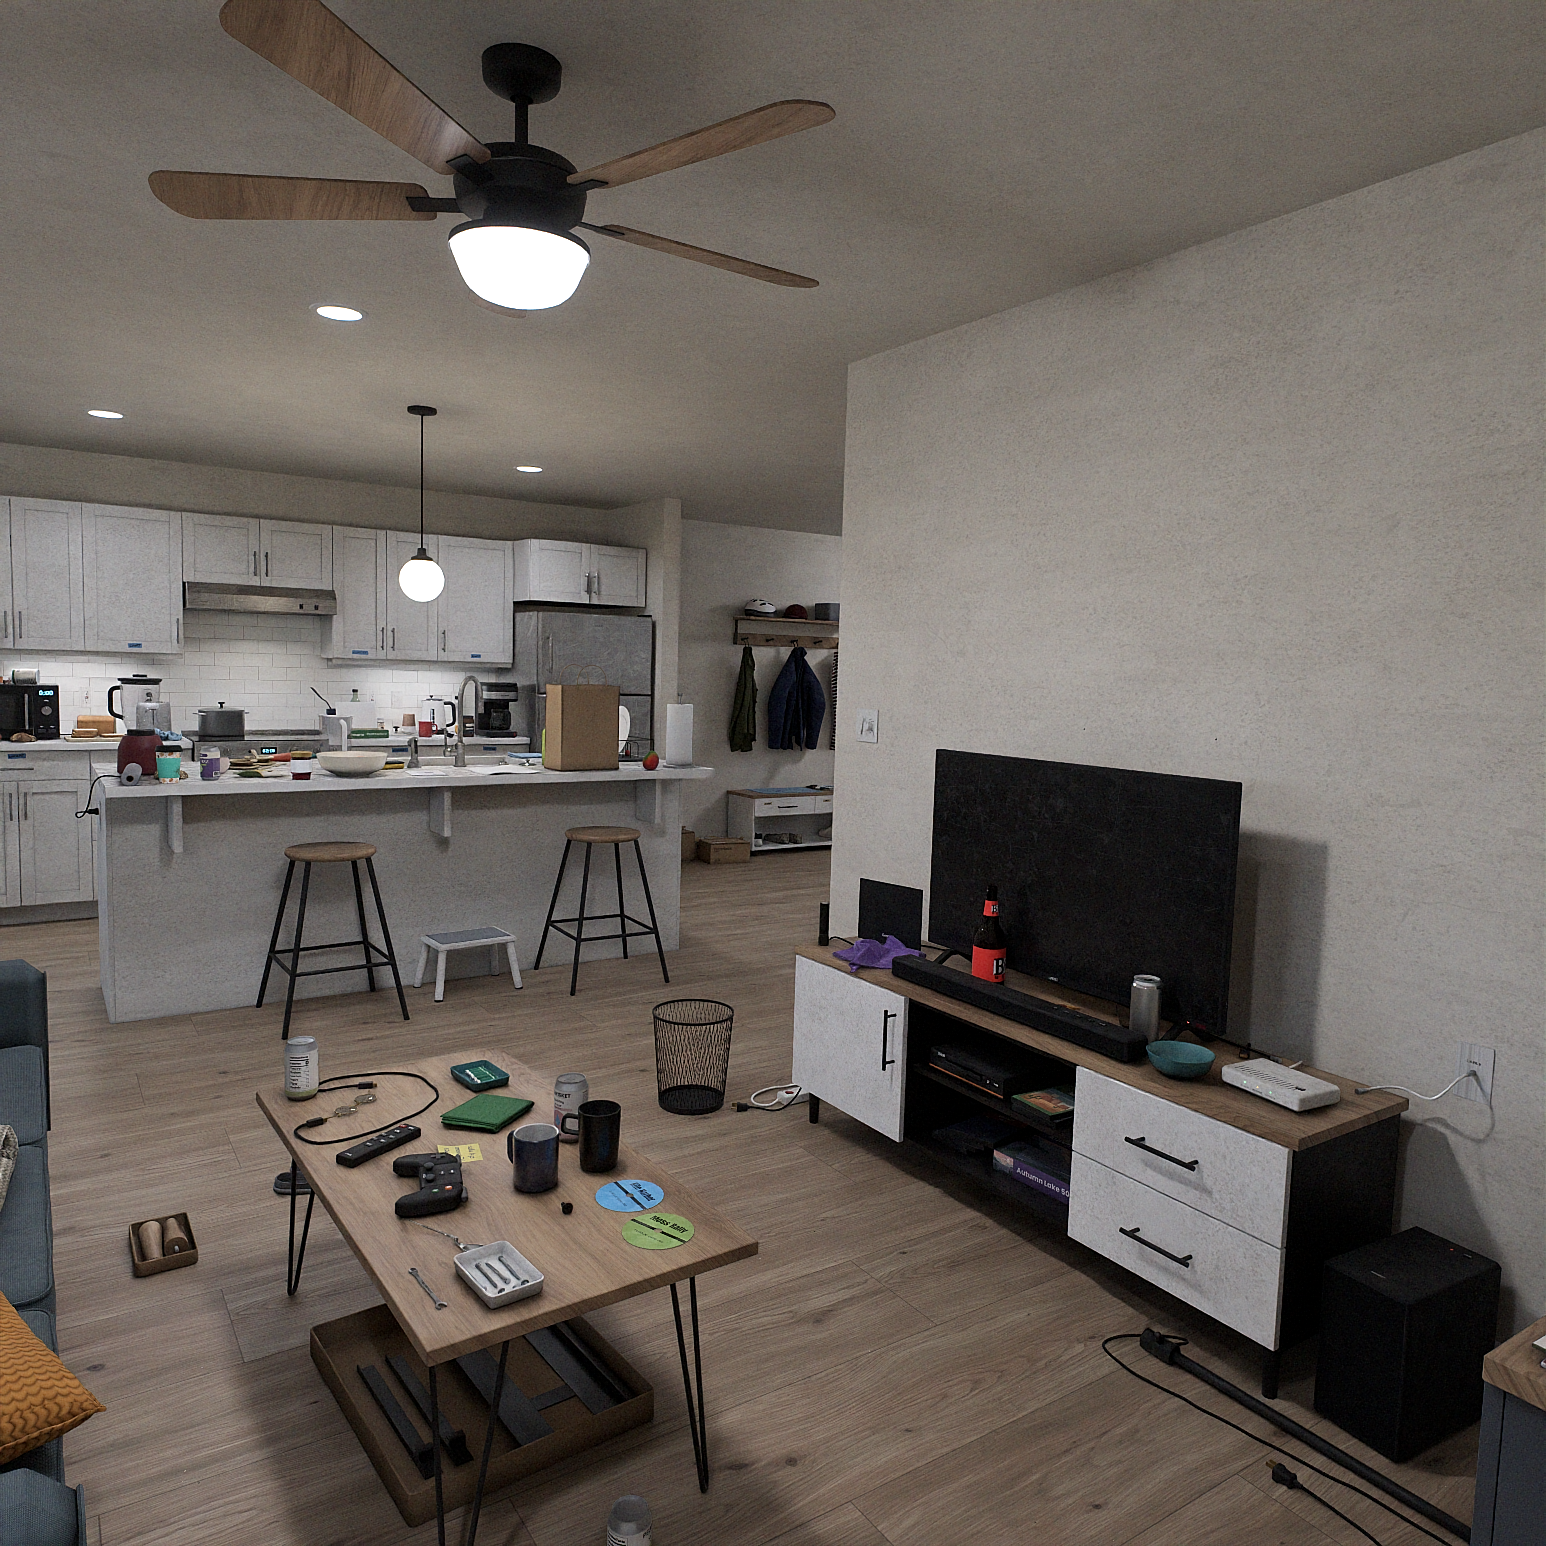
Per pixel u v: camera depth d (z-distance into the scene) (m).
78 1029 4.088
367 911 4.637
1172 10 1.774
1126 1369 2.253
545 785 5.024
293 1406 2.073
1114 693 2.963
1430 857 2.306
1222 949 2.456
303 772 4.213
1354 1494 1.927
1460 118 2.084
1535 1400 0.988
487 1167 2.074
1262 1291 2.128
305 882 4.132
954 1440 2.033
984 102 2.076
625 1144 2.191
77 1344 2.239
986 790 3.046
